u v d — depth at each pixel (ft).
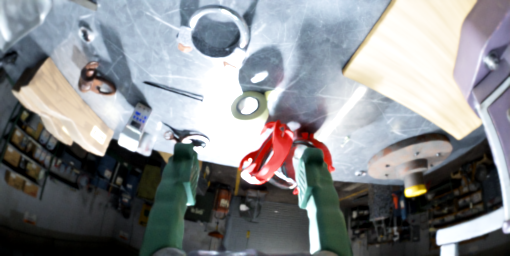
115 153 12.584
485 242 5.284
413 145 0.983
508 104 0.177
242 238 16.734
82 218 9.824
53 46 0.597
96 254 10.683
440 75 0.524
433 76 0.544
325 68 0.705
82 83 0.750
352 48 0.597
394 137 1.052
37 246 3.967
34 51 0.579
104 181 11.356
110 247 13.312
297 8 0.508
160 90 0.949
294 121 1.059
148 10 0.530
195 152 0.434
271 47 0.660
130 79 0.881
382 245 17.404
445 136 0.906
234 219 17.603
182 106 1.063
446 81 0.534
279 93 0.876
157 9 0.531
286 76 0.778
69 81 0.906
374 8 0.440
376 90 0.706
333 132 1.104
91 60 0.743
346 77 0.724
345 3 0.456
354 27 0.522
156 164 11.956
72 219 8.549
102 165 11.471
